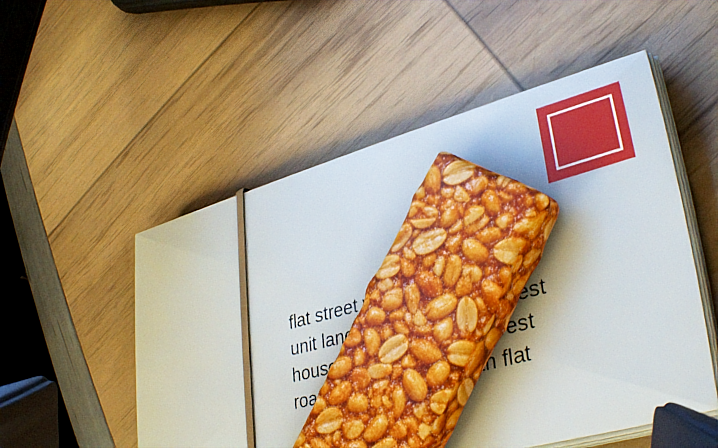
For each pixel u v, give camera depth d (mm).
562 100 280
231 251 343
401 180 307
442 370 263
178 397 341
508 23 318
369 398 275
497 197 267
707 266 254
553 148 277
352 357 282
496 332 265
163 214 396
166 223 368
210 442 326
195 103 403
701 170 263
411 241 280
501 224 264
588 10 300
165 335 353
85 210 431
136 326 363
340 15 366
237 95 389
